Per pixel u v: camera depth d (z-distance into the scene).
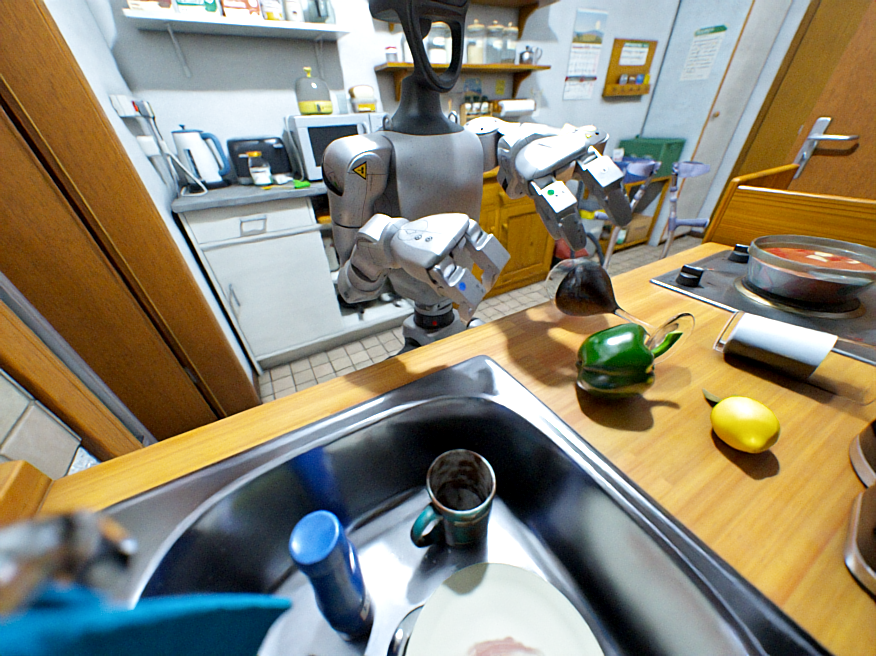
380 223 0.381
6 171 0.811
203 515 0.285
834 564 0.238
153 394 1.242
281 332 1.687
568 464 0.319
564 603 0.327
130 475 0.320
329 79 1.622
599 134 0.506
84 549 0.077
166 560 0.258
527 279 2.477
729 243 0.763
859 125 1.222
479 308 2.255
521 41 1.993
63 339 0.942
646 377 0.330
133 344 1.127
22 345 0.355
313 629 0.332
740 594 0.223
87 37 1.032
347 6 1.522
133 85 1.323
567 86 2.299
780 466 0.301
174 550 0.264
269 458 0.326
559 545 0.365
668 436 0.332
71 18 0.951
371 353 1.873
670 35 2.531
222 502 0.295
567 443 0.327
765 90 2.557
